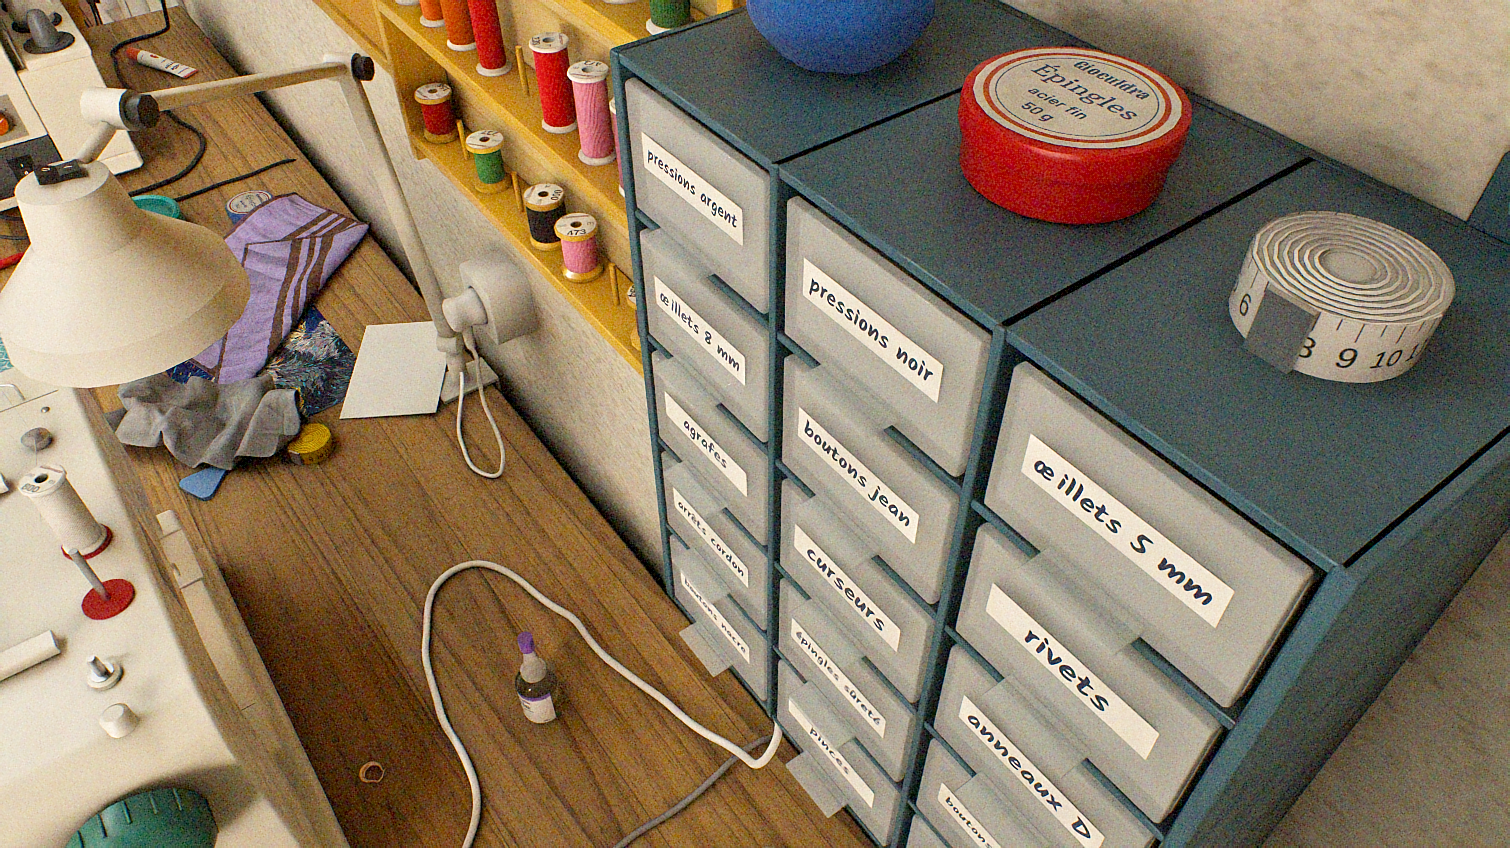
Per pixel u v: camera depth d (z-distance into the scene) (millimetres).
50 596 626
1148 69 302
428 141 905
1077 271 273
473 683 921
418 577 1001
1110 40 358
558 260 785
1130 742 287
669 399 457
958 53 359
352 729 891
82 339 596
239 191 1468
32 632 608
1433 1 273
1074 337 255
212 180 1488
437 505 1064
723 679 923
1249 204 295
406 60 879
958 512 308
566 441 1127
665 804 843
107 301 599
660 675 926
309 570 1008
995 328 259
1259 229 258
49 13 1405
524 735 886
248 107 1633
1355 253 251
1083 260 277
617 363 893
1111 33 357
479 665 934
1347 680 289
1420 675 366
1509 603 327
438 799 847
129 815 555
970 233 286
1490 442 230
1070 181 275
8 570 639
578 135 683
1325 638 217
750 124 327
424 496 1073
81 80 1391
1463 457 227
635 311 699
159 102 650
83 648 600
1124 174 274
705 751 875
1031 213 287
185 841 573
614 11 540
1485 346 252
